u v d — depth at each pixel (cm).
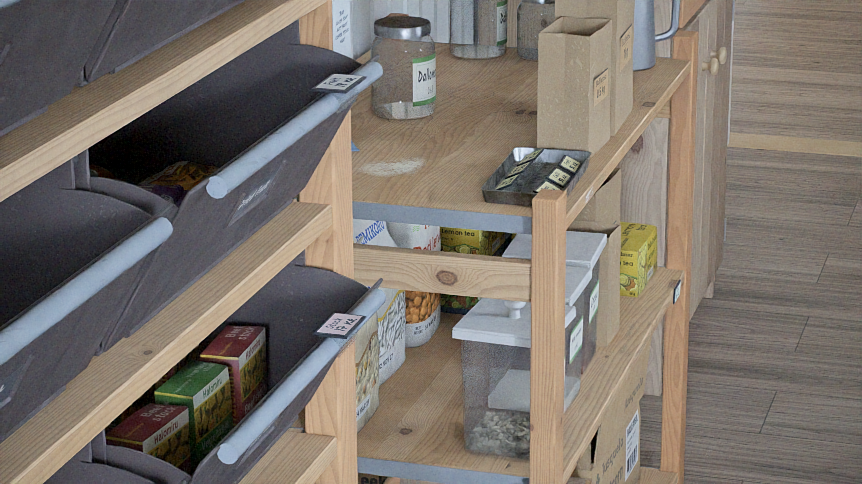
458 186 269.5
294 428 183.8
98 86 138.5
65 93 131.2
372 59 167.2
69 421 133.9
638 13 321.4
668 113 335.5
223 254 158.1
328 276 175.7
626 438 338.4
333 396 181.1
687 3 392.4
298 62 170.7
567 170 272.2
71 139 128.9
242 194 150.2
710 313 453.3
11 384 121.1
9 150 124.7
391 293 296.0
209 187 137.7
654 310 324.1
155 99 140.2
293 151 159.1
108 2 127.9
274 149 145.0
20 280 137.6
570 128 279.4
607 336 309.6
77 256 135.4
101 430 136.6
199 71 146.7
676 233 339.9
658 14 388.3
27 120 126.7
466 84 317.4
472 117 300.1
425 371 301.8
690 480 375.4
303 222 171.1
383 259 262.2
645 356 340.6
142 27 138.0
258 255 163.6
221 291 156.1
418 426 283.7
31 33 118.3
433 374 300.7
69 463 140.8
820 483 373.8
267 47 171.5
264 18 157.5
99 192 136.8
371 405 285.5
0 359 109.9
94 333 133.6
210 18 151.8
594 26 284.5
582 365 299.0
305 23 171.5
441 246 320.8
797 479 375.4
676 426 350.0
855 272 476.9
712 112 429.8
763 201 526.3
